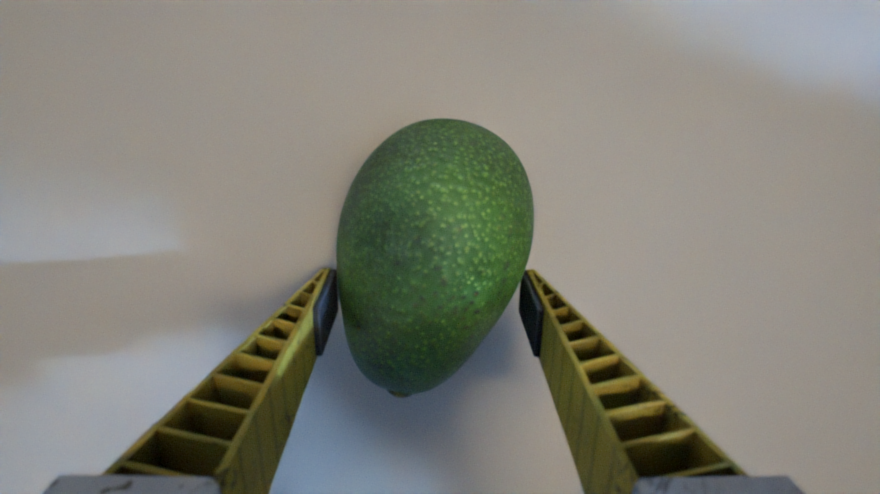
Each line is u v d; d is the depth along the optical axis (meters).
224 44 0.217
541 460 0.228
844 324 0.226
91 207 0.220
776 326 0.226
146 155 0.219
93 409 0.224
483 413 0.226
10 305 0.222
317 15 0.216
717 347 0.226
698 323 0.225
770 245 0.224
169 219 0.220
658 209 0.222
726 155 0.221
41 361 0.223
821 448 0.229
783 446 0.229
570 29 0.218
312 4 0.216
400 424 0.226
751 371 0.227
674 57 0.219
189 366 0.224
